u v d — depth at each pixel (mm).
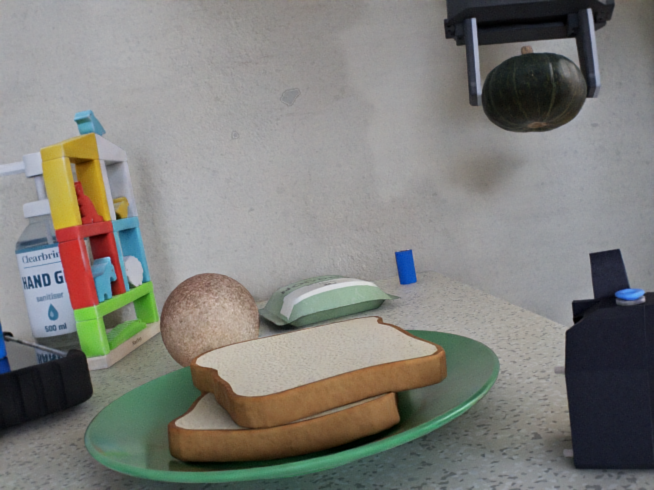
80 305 517
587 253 790
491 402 305
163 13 722
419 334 376
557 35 493
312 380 274
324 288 570
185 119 733
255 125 741
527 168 775
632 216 792
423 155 762
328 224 757
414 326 489
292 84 741
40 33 710
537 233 782
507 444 255
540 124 455
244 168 743
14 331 731
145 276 645
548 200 780
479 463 243
